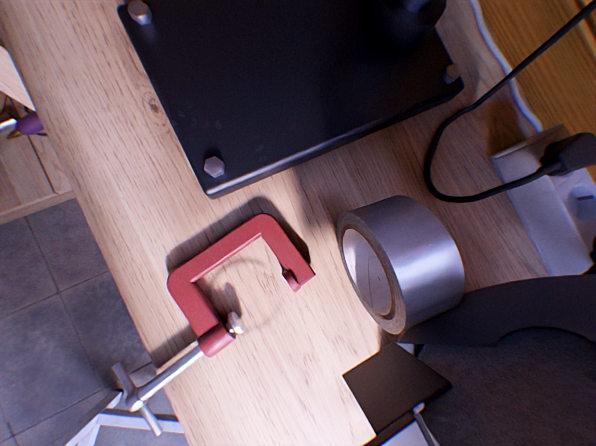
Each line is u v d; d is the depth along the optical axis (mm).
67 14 233
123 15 214
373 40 253
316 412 230
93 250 921
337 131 235
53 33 229
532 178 222
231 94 222
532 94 312
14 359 845
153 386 196
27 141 732
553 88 292
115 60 236
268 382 226
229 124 219
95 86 230
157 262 222
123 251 218
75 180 219
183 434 902
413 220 161
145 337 214
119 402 881
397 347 173
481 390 130
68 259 904
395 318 167
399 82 253
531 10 280
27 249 887
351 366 240
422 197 274
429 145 283
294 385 230
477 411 120
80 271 906
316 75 238
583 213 266
